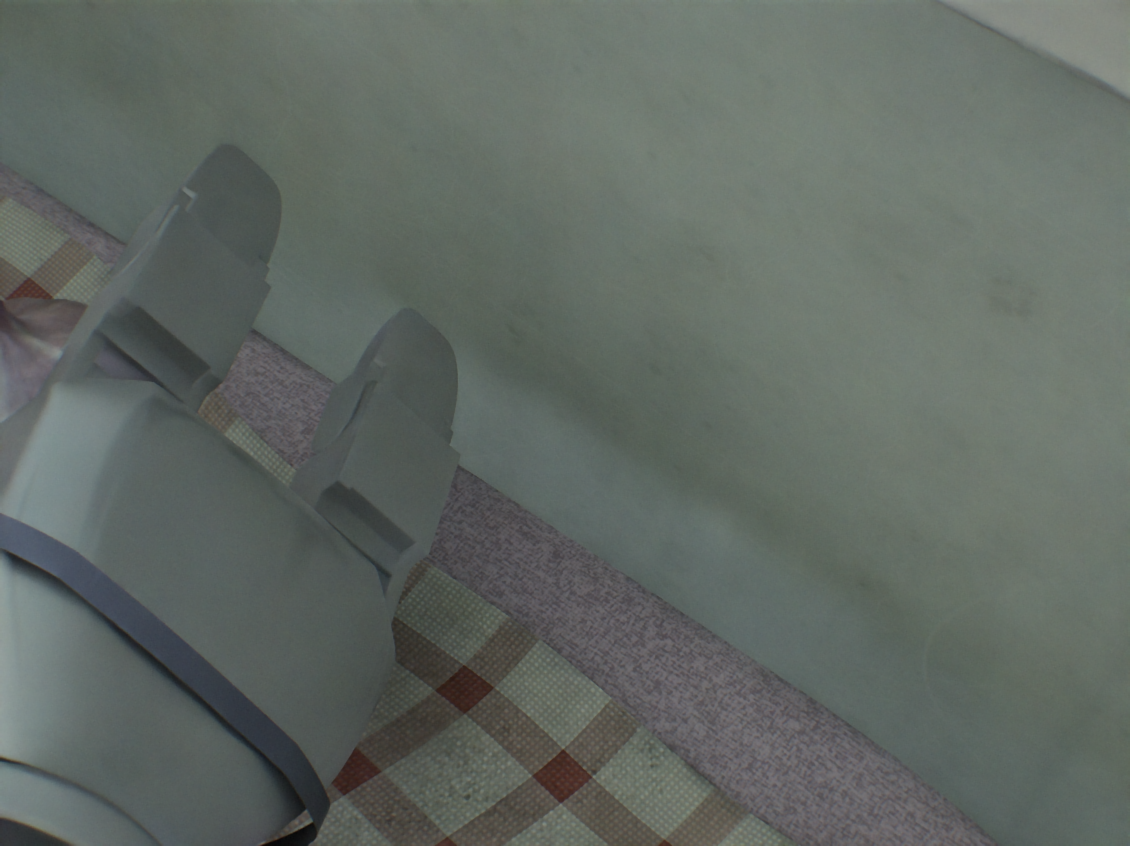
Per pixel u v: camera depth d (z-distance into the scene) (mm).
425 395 423
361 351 594
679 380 498
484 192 500
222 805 314
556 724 453
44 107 625
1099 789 495
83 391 336
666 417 512
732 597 548
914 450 456
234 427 499
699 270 464
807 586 521
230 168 414
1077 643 463
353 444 387
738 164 432
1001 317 410
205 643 324
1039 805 517
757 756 455
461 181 503
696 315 476
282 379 512
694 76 423
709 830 441
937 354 430
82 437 328
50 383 351
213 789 313
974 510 456
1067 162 372
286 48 516
